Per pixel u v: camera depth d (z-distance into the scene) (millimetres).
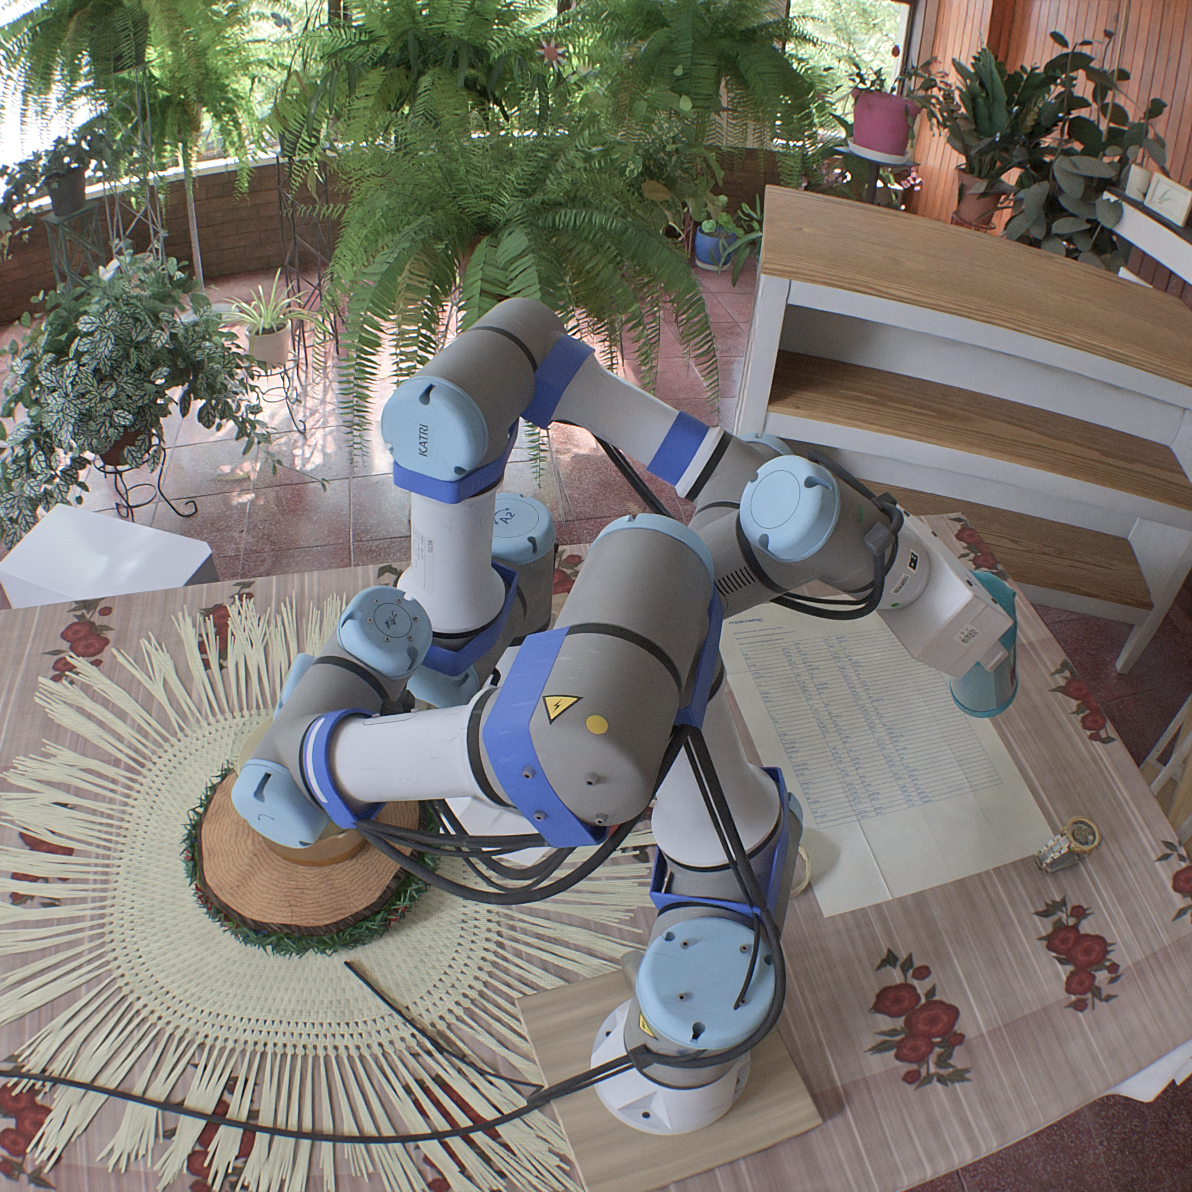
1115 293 1811
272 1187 545
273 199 3496
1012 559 2015
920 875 808
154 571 1321
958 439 1787
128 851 764
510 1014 692
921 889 796
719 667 505
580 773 391
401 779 462
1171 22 2093
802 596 632
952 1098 630
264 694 932
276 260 3711
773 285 1629
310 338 3182
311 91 2143
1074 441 1850
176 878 751
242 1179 545
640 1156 589
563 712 393
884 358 1975
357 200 2035
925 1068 655
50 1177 499
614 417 653
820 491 502
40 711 879
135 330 1795
